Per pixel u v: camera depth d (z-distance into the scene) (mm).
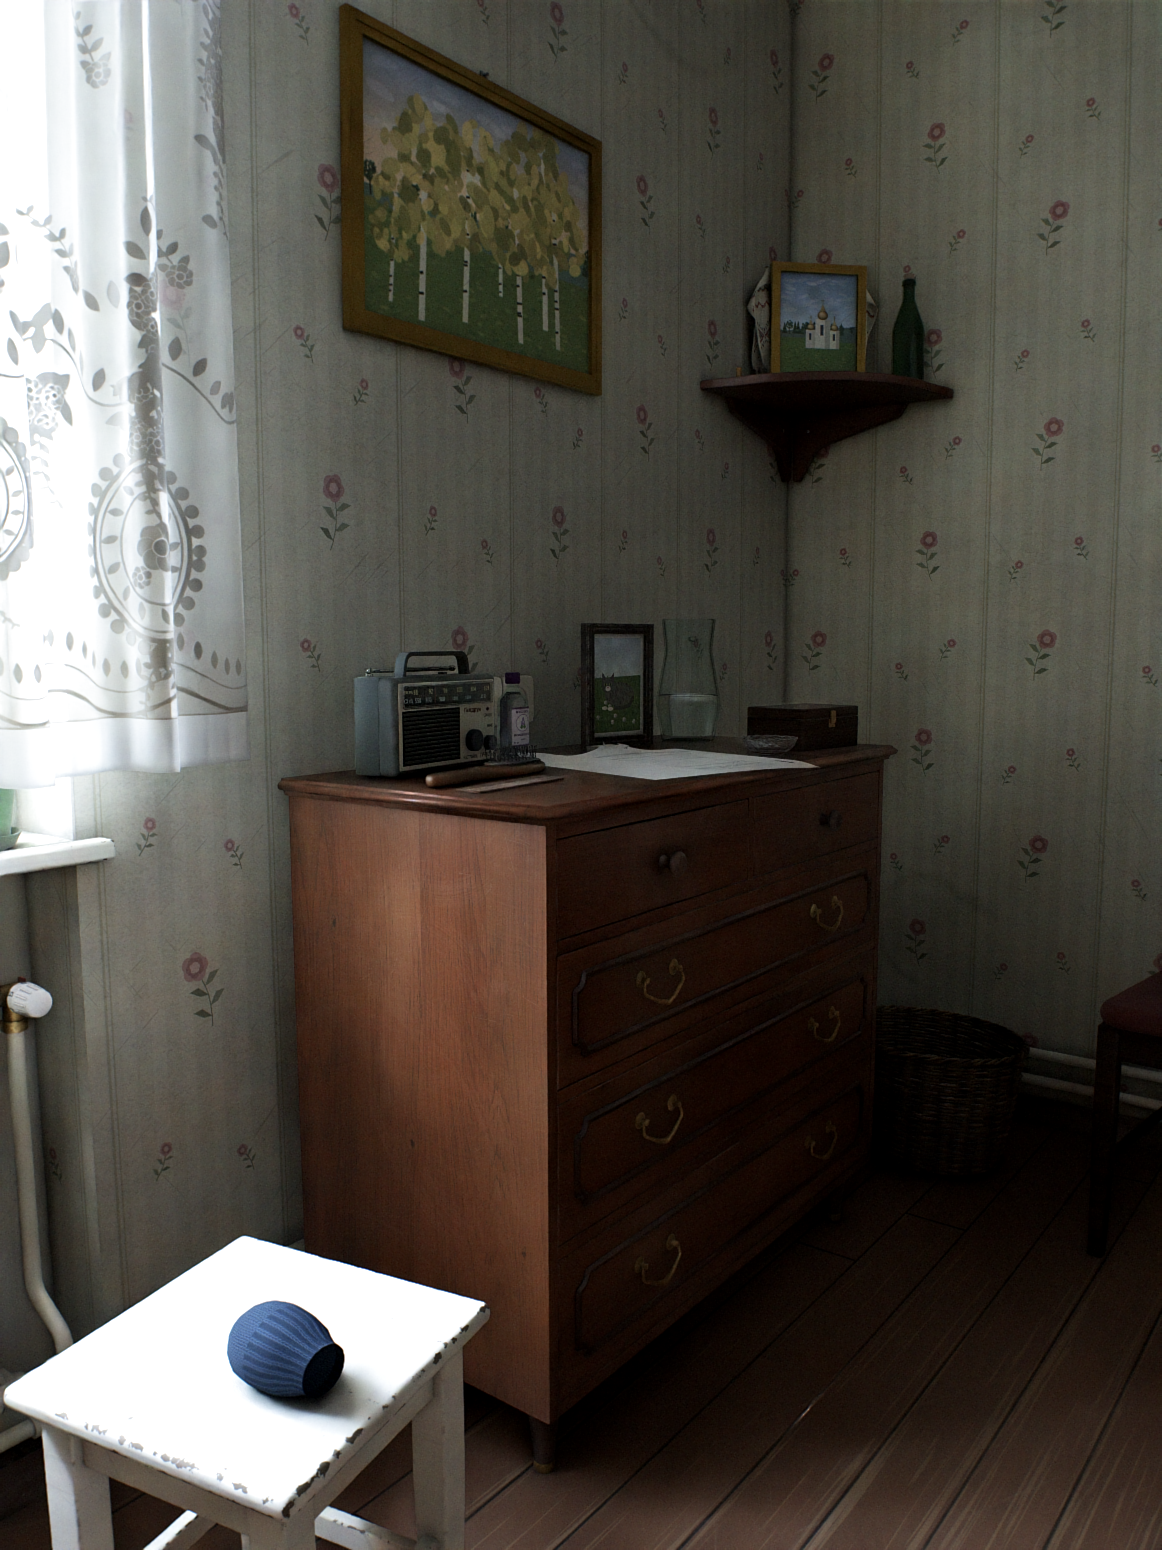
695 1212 1657
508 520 2035
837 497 2747
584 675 1997
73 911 1459
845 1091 2030
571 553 2179
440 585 1915
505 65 1949
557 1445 1539
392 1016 1517
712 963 1646
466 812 1394
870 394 2528
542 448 2093
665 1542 1365
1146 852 2405
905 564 2662
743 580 2682
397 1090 1524
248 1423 948
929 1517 1399
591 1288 1465
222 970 1627
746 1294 1903
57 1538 1010
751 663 2736
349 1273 1182
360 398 1754
